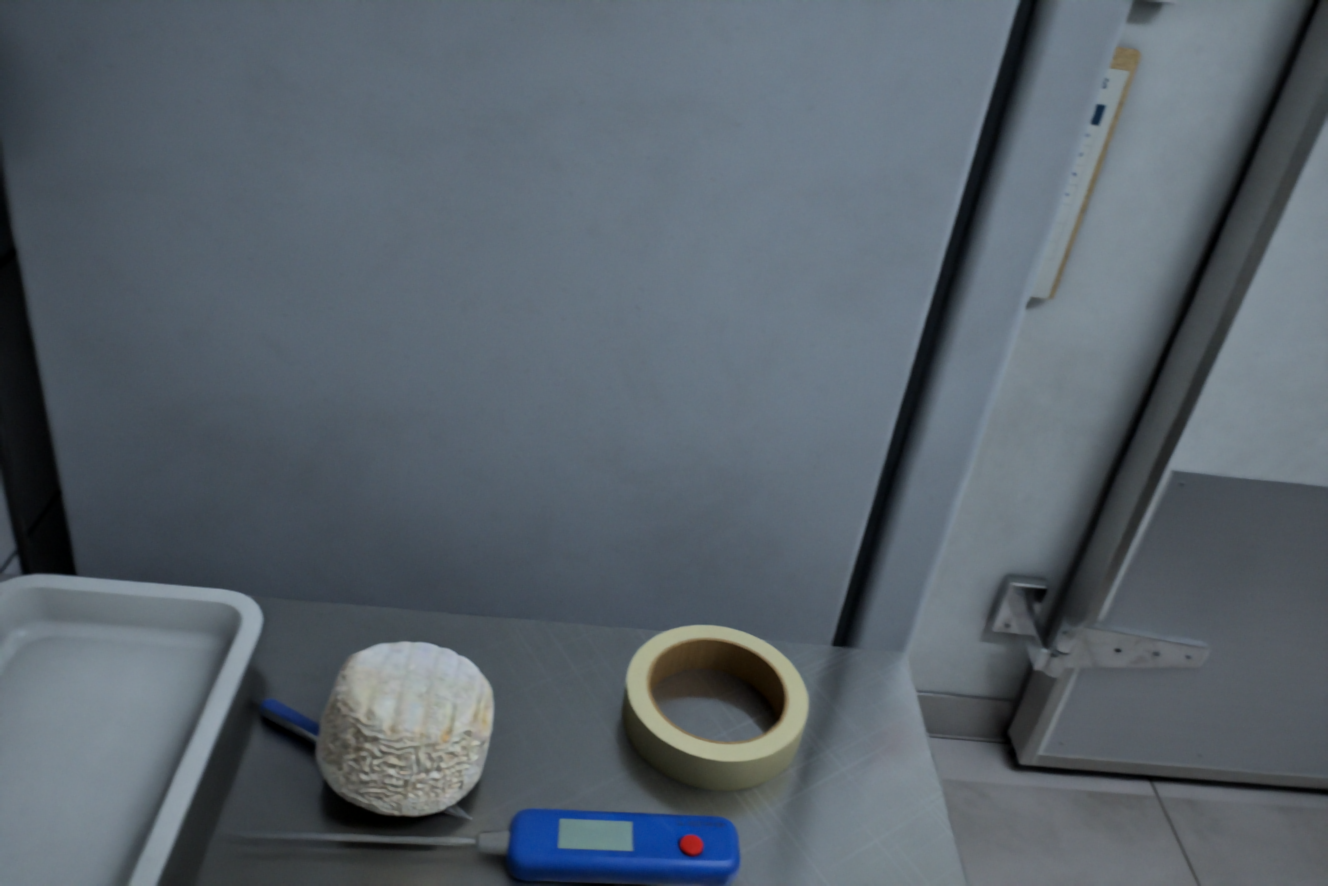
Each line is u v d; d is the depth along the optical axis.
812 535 0.802
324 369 0.719
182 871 0.529
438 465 0.761
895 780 0.637
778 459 0.765
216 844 0.543
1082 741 1.810
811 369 0.728
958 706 1.875
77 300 0.689
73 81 0.618
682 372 0.727
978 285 0.699
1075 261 1.449
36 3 0.596
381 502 0.776
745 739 0.646
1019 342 1.511
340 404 0.733
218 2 0.598
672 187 0.659
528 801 0.589
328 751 0.557
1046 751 1.820
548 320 0.704
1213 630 1.686
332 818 0.564
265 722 0.608
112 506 0.772
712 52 0.618
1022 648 1.815
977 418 0.752
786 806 0.611
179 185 0.651
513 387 0.730
